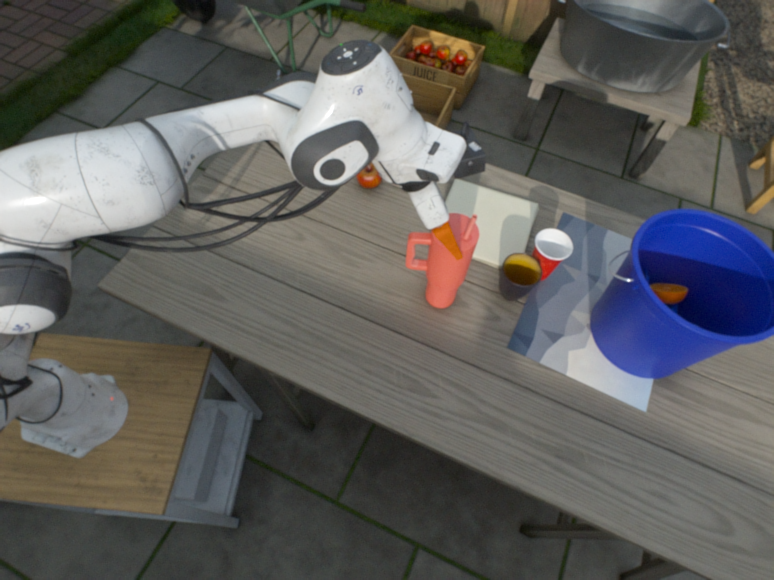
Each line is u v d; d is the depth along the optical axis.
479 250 1.057
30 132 2.305
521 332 0.966
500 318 0.982
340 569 1.409
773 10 3.167
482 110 2.501
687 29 1.994
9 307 0.482
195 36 2.763
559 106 2.540
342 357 0.926
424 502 1.512
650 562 1.190
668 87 1.979
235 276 1.012
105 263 1.931
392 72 0.512
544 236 0.978
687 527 0.789
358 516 1.488
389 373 0.912
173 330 1.788
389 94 0.517
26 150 0.452
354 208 1.120
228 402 1.521
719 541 0.779
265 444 1.586
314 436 1.606
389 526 1.473
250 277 1.012
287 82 0.589
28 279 0.484
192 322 0.953
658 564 1.128
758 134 2.493
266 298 0.987
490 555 1.440
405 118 0.550
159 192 0.498
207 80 2.549
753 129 2.512
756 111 2.592
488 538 1.464
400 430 0.857
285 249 1.053
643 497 0.811
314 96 0.520
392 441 1.607
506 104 2.534
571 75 2.036
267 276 1.020
